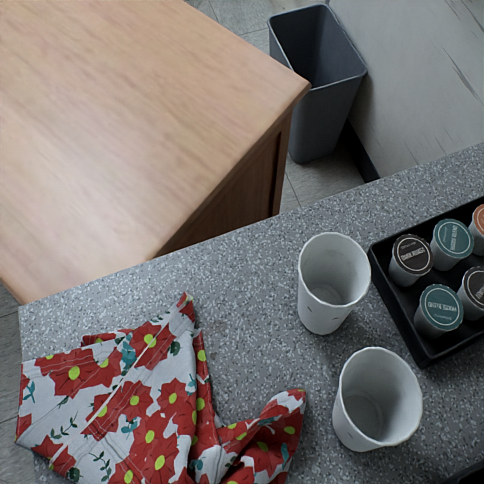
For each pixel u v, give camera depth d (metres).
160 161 0.832
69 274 0.724
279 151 1.052
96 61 0.947
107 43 0.972
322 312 0.489
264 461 0.458
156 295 0.571
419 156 1.439
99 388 0.511
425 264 0.546
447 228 0.570
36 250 0.742
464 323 0.561
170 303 0.567
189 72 0.939
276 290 0.578
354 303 0.469
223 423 0.504
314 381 0.527
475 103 1.160
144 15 1.017
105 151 0.839
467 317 0.556
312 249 0.517
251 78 0.936
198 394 0.504
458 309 0.520
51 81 0.917
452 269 0.595
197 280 0.582
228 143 0.856
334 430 0.503
